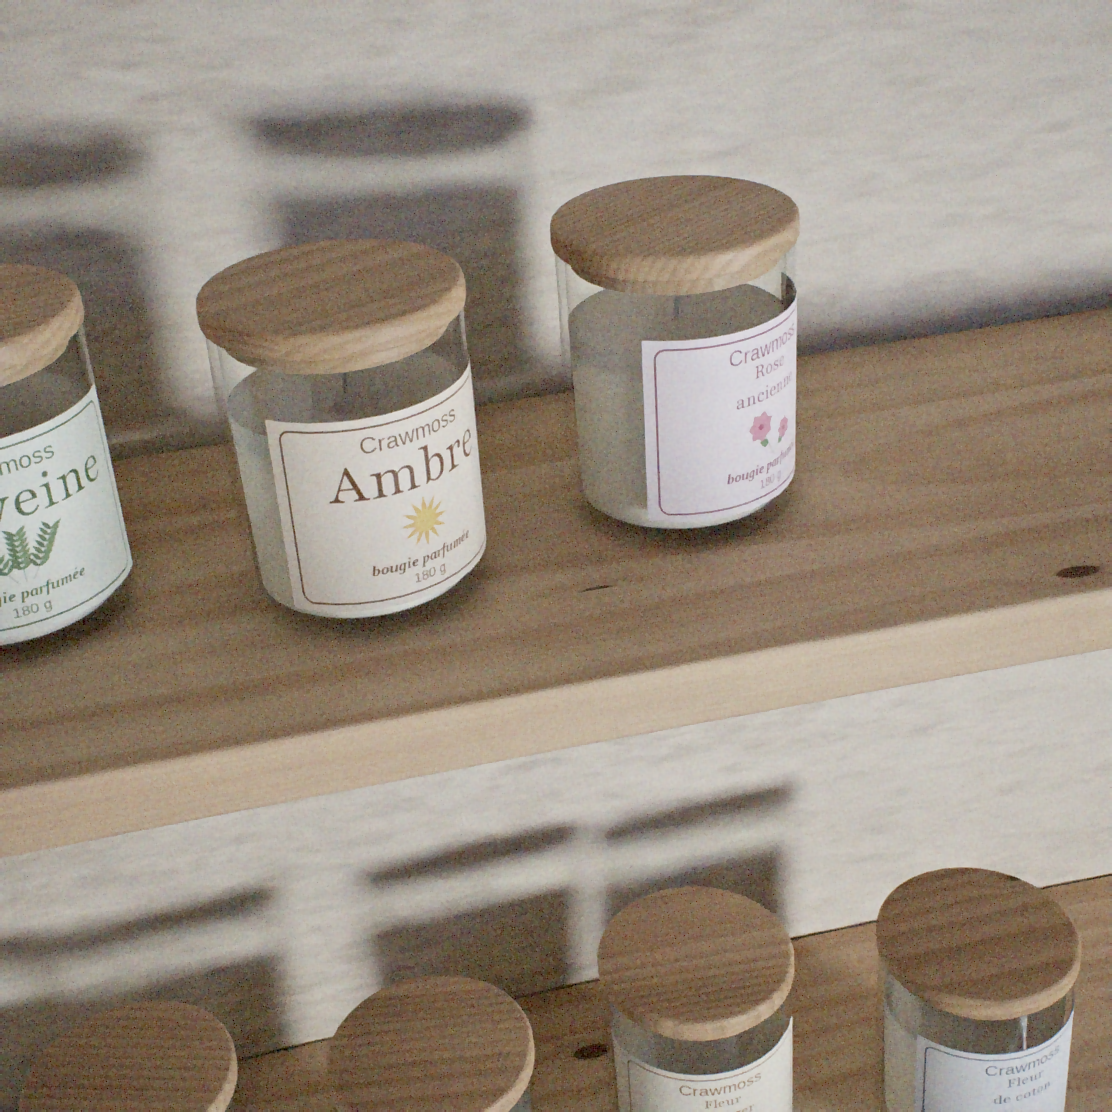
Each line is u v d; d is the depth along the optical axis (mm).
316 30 582
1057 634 518
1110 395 630
